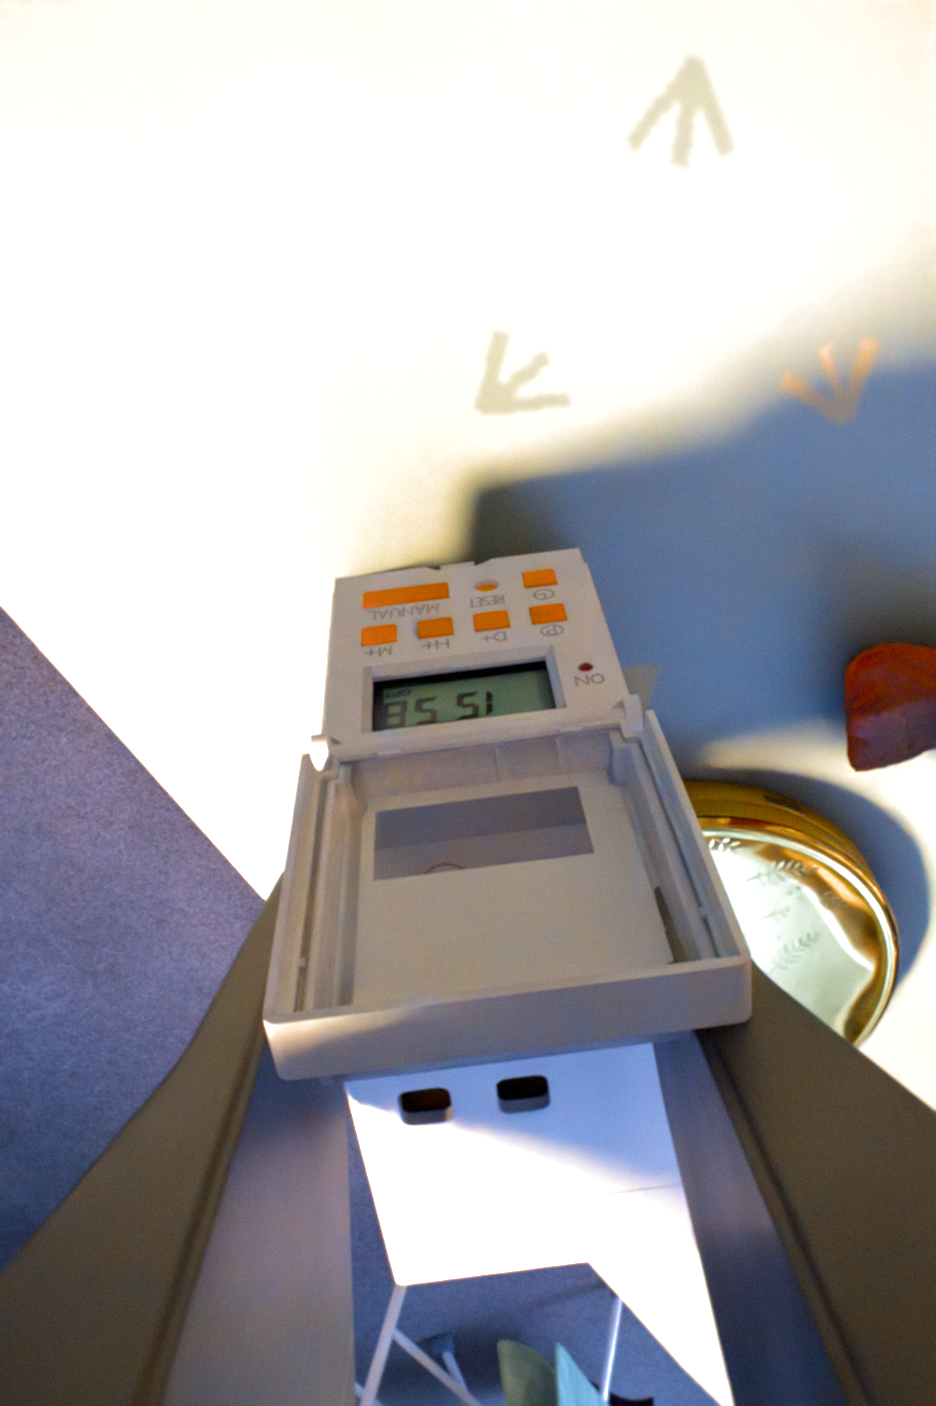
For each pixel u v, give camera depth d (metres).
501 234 0.157
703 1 0.144
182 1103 0.087
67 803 1.258
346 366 0.165
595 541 0.183
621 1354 1.948
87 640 0.185
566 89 0.148
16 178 0.149
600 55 0.146
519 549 0.182
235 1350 0.078
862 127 0.153
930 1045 0.254
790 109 0.151
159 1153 0.083
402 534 0.179
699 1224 0.104
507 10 0.143
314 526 0.178
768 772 0.210
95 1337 0.069
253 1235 0.084
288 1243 0.092
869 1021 0.229
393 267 0.158
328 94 0.146
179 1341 0.069
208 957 1.395
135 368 0.163
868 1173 0.072
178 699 0.193
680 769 0.208
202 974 1.409
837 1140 0.075
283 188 0.152
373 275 0.159
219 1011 0.097
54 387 0.164
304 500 0.175
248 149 0.149
